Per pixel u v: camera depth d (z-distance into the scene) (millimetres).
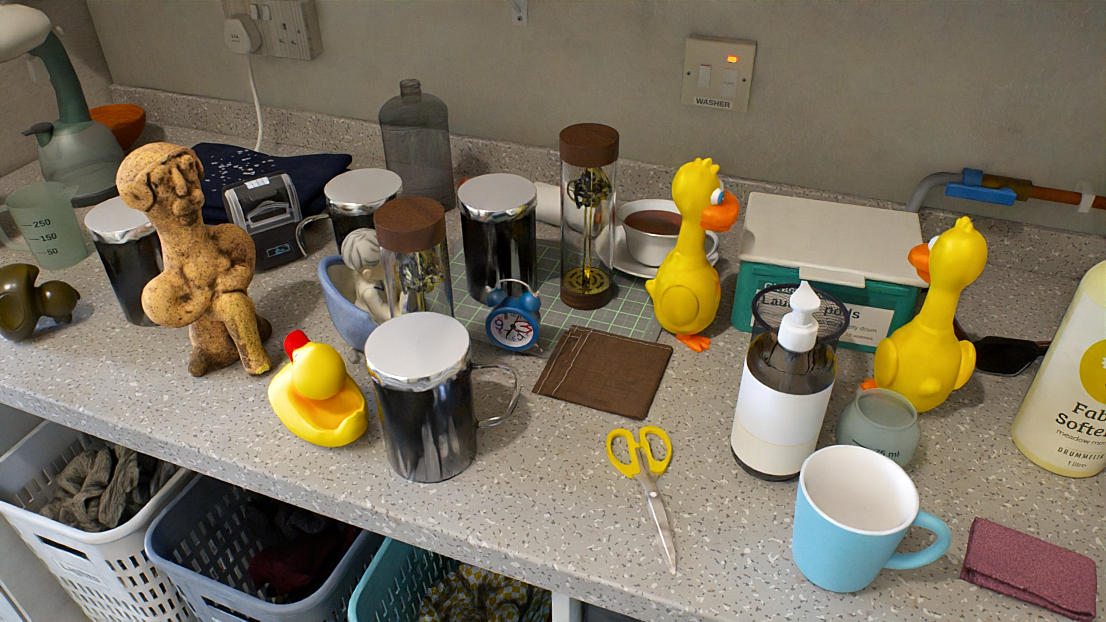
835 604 589
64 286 861
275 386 718
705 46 931
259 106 1203
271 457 718
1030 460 703
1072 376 638
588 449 722
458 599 1198
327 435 703
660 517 653
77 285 950
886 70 896
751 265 805
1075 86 833
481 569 1223
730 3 916
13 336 833
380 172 899
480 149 1142
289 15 1106
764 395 630
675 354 831
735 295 843
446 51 1089
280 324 881
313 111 1236
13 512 1162
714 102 966
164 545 1162
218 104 1276
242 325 762
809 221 851
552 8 998
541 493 681
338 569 1079
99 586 1270
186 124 1330
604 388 782
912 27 860
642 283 933
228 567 1313
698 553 629
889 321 795
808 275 770
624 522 655
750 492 679
